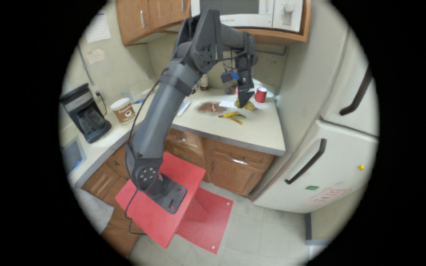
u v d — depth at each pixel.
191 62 0.171
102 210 0.298
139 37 0.582
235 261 0.508
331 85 0.196
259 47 0.646
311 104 0.286
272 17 0.292
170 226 0.175
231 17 0.321
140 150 0.157
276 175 0.476
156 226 0.169
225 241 0.648
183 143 0.667
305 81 0.338
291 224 0.685
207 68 0.195
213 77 0.918
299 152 0.315
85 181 0.250
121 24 0.522
